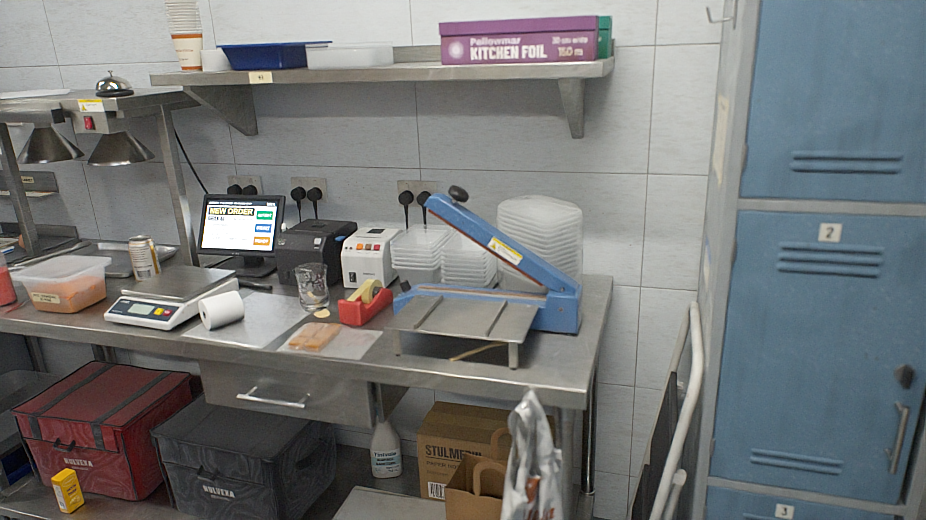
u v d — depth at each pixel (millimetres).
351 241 1608
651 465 1557
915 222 991
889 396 1090
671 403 1473
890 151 969
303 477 1739
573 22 1225
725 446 1214
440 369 1211
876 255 1023
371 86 1679
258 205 1743
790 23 953
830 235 1033
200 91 1588
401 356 1267
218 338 1377
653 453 1576
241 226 1745
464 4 1537
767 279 1087
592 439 1754
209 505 1749
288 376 1329
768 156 1023
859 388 1101
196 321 1468
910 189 978
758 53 979
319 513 1784
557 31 1243
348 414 1314
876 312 1052
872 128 966
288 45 1448
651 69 1458
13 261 1965
